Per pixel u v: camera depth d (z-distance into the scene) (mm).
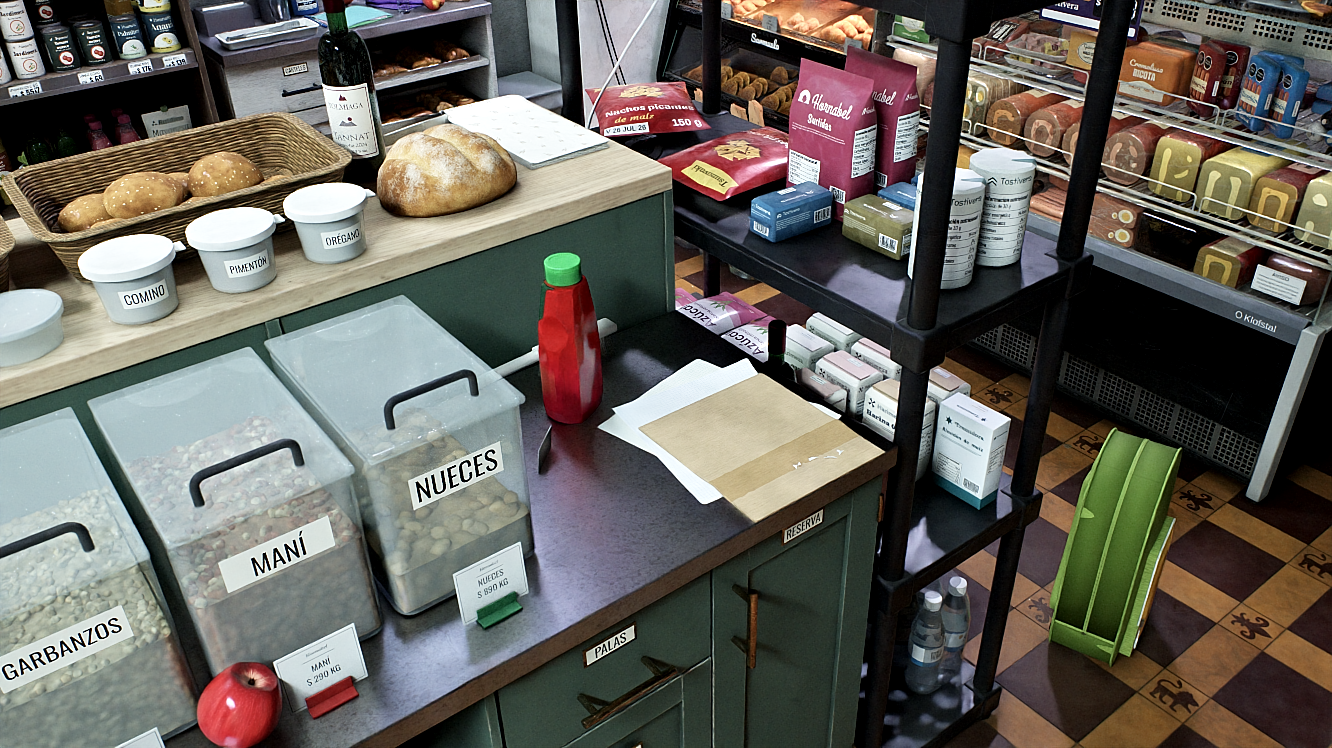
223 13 3303
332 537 1105
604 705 1346
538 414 1560
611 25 3914
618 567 1287
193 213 1401
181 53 3069
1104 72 1430
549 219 1574
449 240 1485
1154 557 2077
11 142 3212
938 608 1979
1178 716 2121
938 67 1240
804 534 1463
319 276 1397
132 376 1297
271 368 1406
